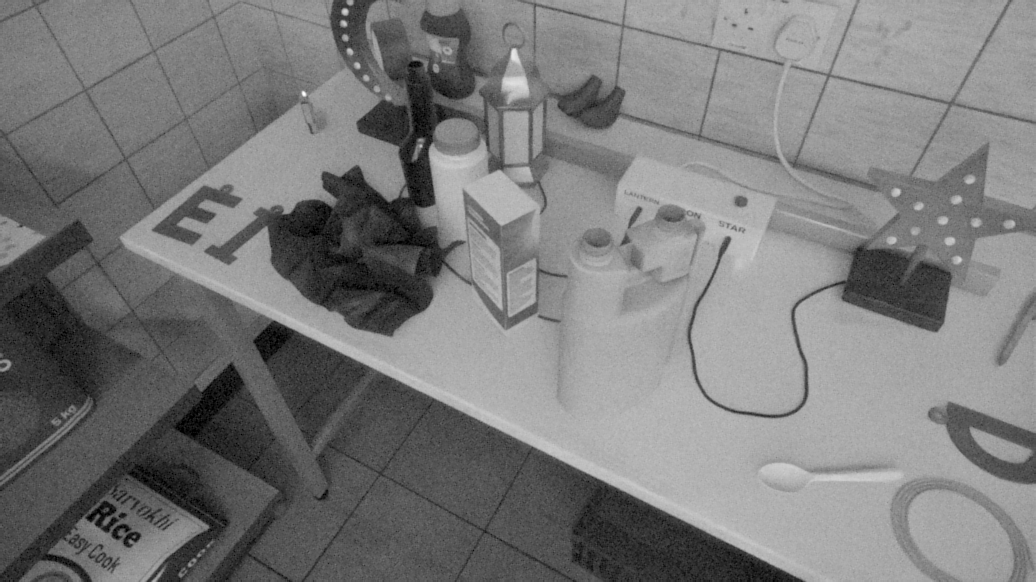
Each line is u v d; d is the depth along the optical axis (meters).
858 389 0.751
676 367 0.773
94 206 1.263
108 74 1.198
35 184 1.154
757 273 0.869
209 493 1.476
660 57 1.006
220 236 0.927
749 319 0.819
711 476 0.685
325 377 1.839
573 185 0.990
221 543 1.404
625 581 1.397
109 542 1.300
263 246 0.913
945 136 0.885
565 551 1.519
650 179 0.908
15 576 0.993
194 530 1.350
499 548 1.525
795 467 0.681
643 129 1.080
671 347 0.739
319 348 1.905
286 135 1.080
